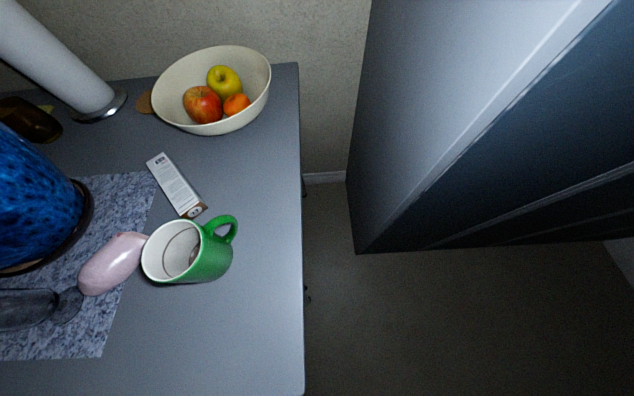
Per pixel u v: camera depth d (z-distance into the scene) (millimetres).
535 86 154
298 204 368
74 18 459
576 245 969
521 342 827
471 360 814
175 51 531
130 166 436
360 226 802
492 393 768
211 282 320
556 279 915
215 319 297
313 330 898
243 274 322
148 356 283
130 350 288
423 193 331
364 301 932
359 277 978
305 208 1156
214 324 294
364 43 535
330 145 917
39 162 298
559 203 411
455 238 706
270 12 466
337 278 983
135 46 516
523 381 776
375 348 854
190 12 459
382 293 941
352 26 499
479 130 196
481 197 359
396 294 935
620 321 833
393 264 992
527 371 788
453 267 967
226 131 394
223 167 417
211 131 380
